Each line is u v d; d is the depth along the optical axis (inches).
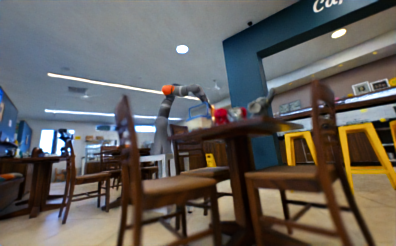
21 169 144.41
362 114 168.41
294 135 92.37
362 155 148.43
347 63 165.47
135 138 30.62
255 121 32.73
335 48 159.22
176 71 175.00
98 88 197.93
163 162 65.54
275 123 35.81
